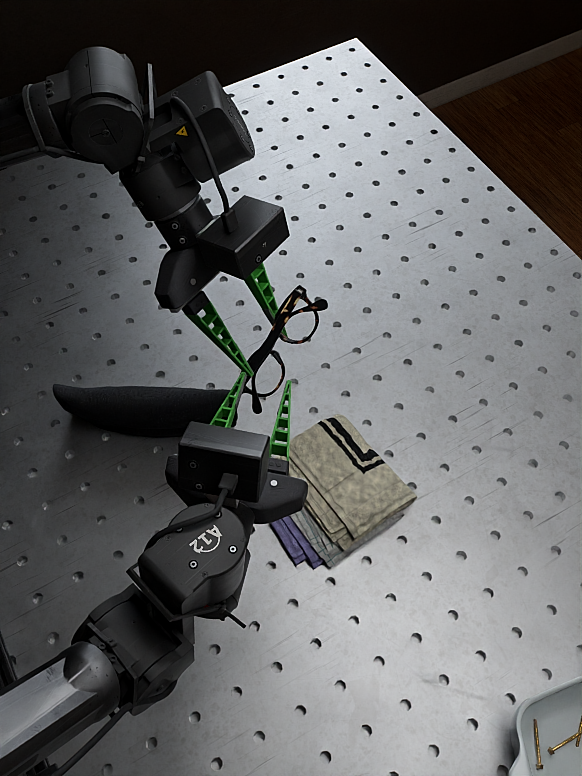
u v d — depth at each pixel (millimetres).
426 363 1021
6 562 882
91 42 1803
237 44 2021
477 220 1155
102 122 563
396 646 831
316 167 1216
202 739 784
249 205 640
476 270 1104
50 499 923
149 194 639
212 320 709
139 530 902
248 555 611
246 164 1220
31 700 479
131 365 1022
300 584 867
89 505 918
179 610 518
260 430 970
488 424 973
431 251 1123
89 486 944
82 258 1120
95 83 556
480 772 767
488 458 948
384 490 891
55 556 886
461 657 824
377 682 812
